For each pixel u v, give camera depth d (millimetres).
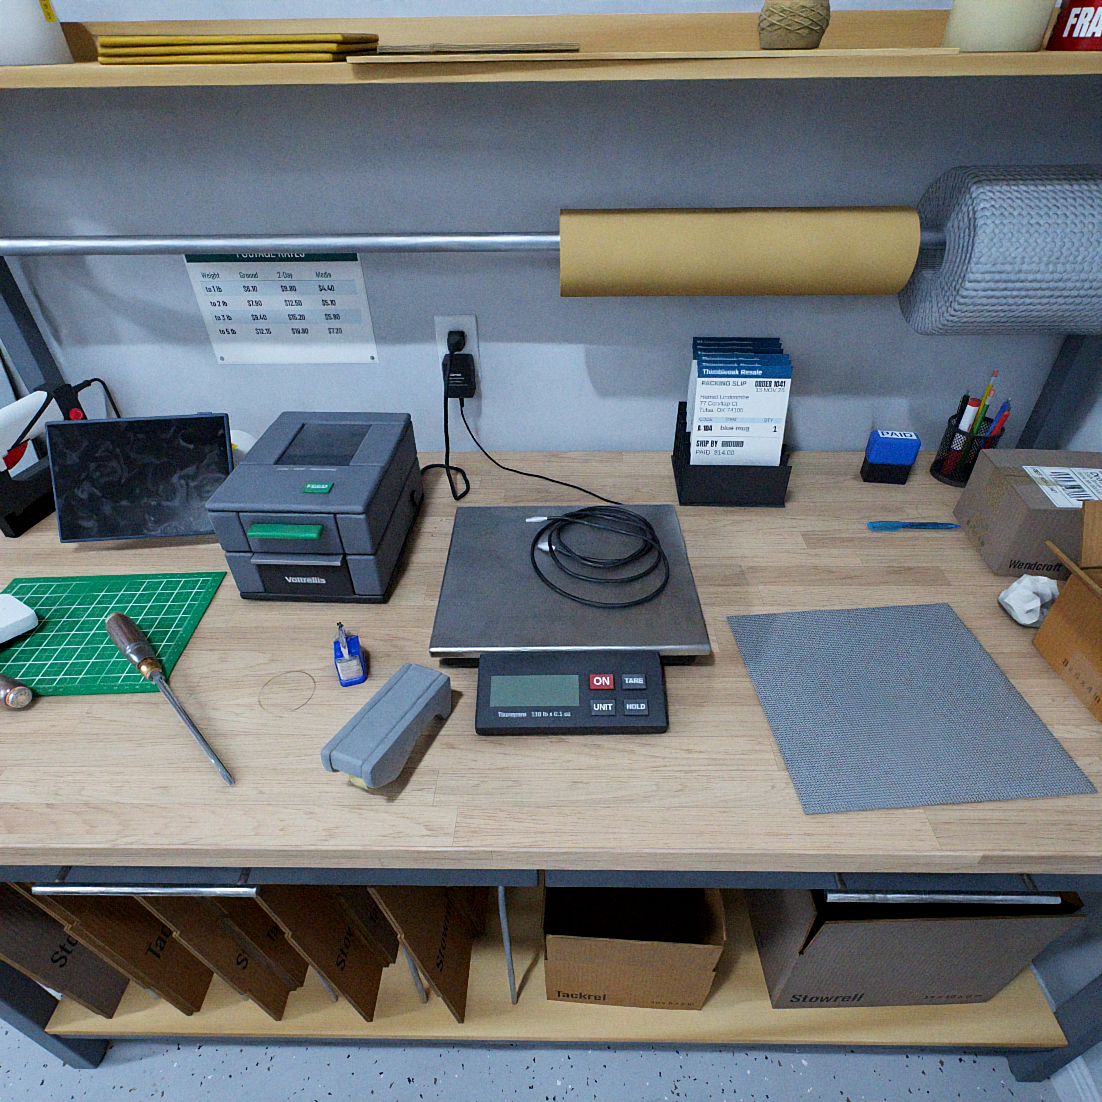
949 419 1099
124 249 900
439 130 935
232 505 807
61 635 855
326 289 1070
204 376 1165
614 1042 1114
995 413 1187
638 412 1195
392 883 773
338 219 1007
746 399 1015
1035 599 831
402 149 950
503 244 889
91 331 1119
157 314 1100
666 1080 1214
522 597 837
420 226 1012
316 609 893
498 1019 1105
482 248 894
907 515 1051
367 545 833
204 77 679
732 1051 1248
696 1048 1252
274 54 677
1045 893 690
